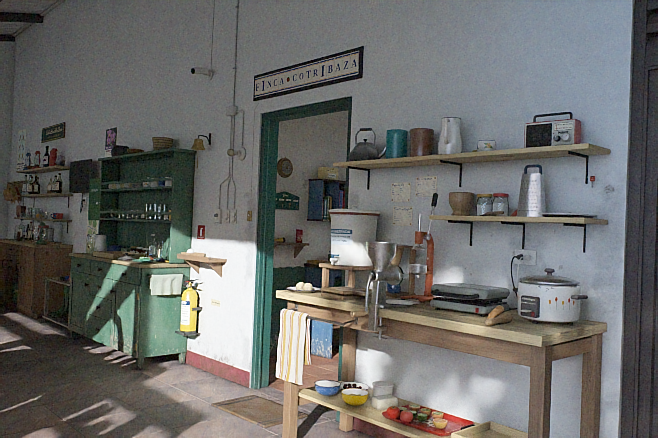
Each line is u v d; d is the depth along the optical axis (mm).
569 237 2741
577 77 2742
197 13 5332
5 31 9338
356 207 3534
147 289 4977
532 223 2879
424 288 3345
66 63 7800
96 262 5607
